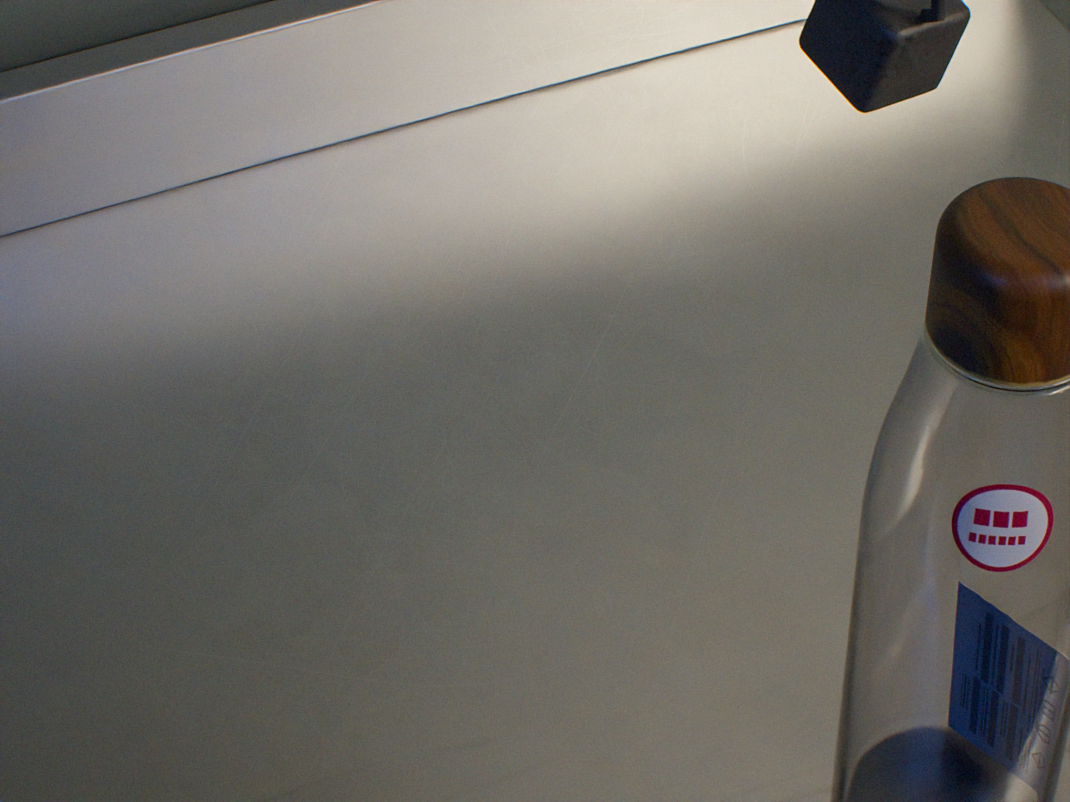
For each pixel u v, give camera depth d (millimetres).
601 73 1025
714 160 984
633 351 907
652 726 786
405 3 963
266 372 901
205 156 970
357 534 845
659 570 832
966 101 1011
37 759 777
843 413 884
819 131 997
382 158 987
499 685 798
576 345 910
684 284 933
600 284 933
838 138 994
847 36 531
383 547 840
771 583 828
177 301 928
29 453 873
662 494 857
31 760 777
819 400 889
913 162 983
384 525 848
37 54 944
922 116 1004
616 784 770
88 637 813
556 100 1012
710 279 934
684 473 864
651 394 891
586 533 844
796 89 1016
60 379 899
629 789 768
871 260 942
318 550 840
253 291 932
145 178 965
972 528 641
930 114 1005
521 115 1005
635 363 903
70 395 893
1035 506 636
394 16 965
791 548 839
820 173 978
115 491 859
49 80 925
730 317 920
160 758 778
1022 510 636
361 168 982
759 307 923
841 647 808
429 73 989
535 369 901
